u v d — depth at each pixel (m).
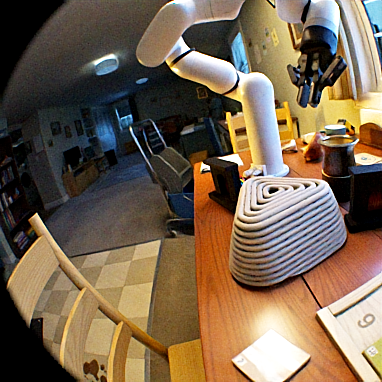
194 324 0.961
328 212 0.301
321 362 0.156
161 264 1.478
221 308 0.262
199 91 7.630
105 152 6.016
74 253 1.763
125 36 2.002
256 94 0.539
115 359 0.272
